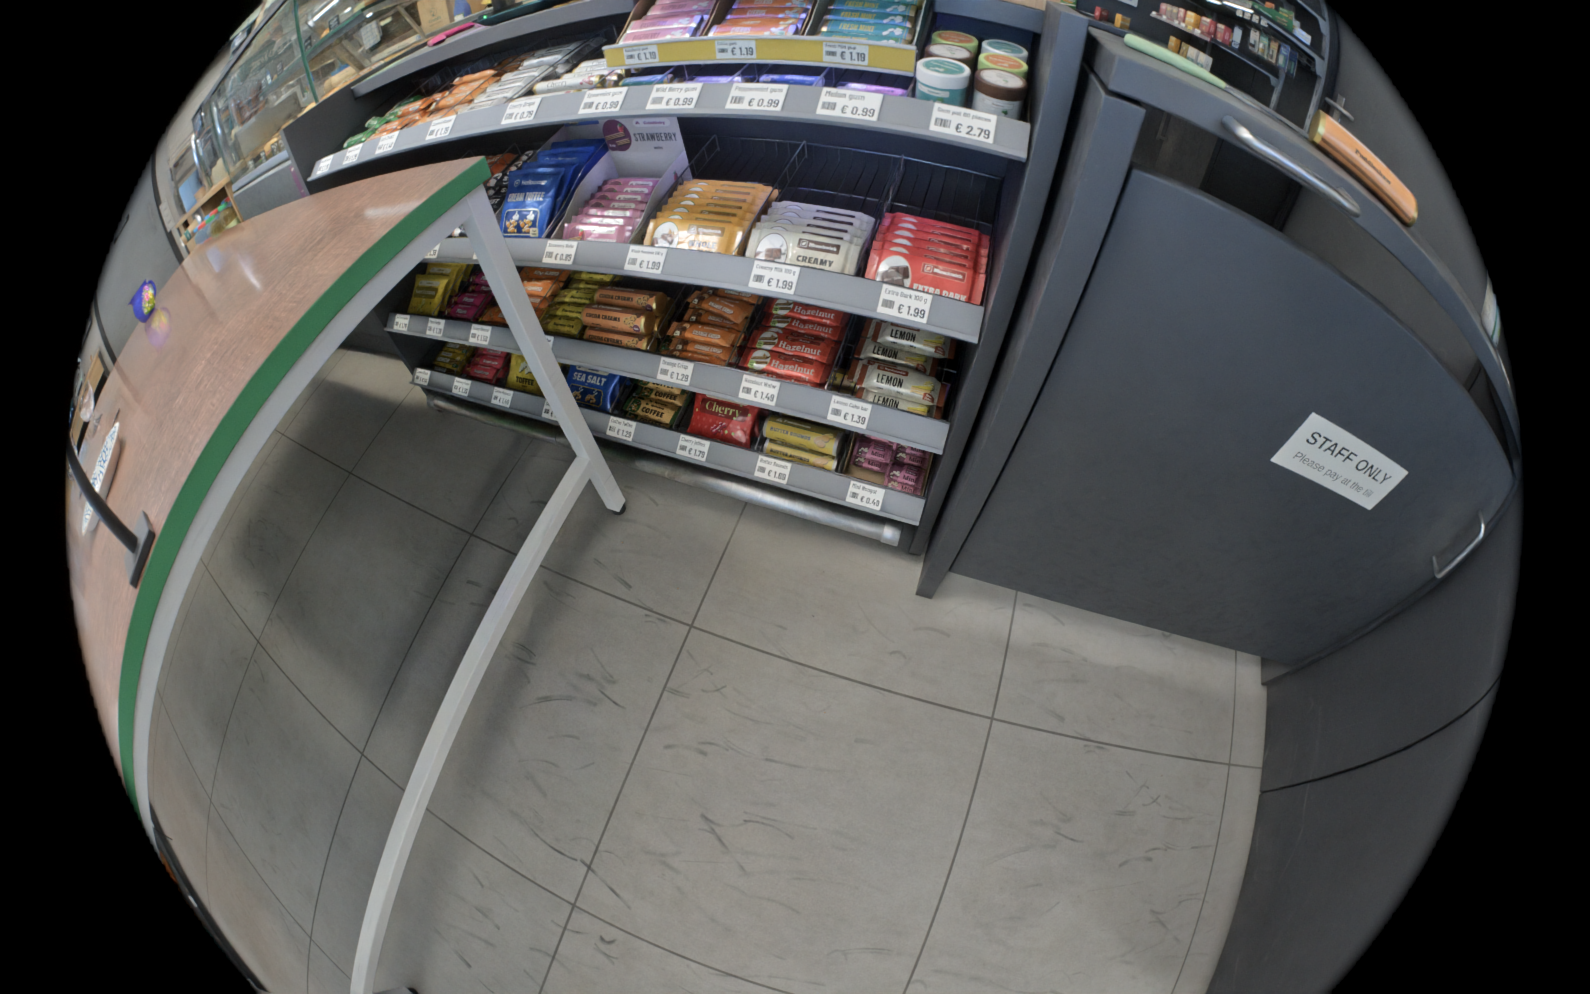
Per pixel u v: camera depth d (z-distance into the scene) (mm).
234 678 878
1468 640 265
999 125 403
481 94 582
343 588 1047
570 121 499
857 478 950
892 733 900
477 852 758
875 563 1079
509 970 630
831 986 652
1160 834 742
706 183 758
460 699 723
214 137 786
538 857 767
